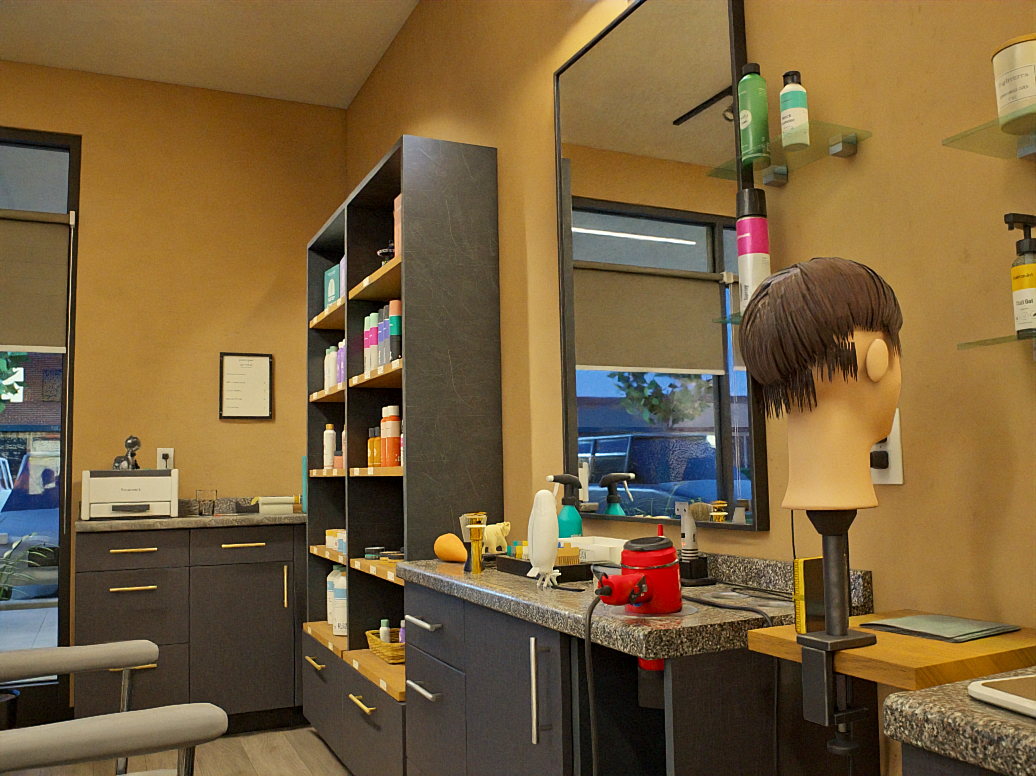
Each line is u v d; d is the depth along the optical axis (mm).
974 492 1191
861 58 1385
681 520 1645
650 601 1296
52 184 5862
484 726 1691
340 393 3340
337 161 4385
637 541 1348
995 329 1166
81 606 3341
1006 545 1145
